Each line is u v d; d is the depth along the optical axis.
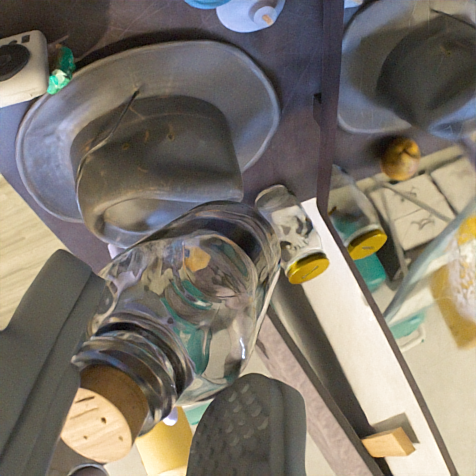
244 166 0.666
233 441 0.077
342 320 1.094
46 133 0.473
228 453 0.077
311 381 1.251
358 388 1.181
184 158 0.474
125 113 0.465
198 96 0.495
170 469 1.112
